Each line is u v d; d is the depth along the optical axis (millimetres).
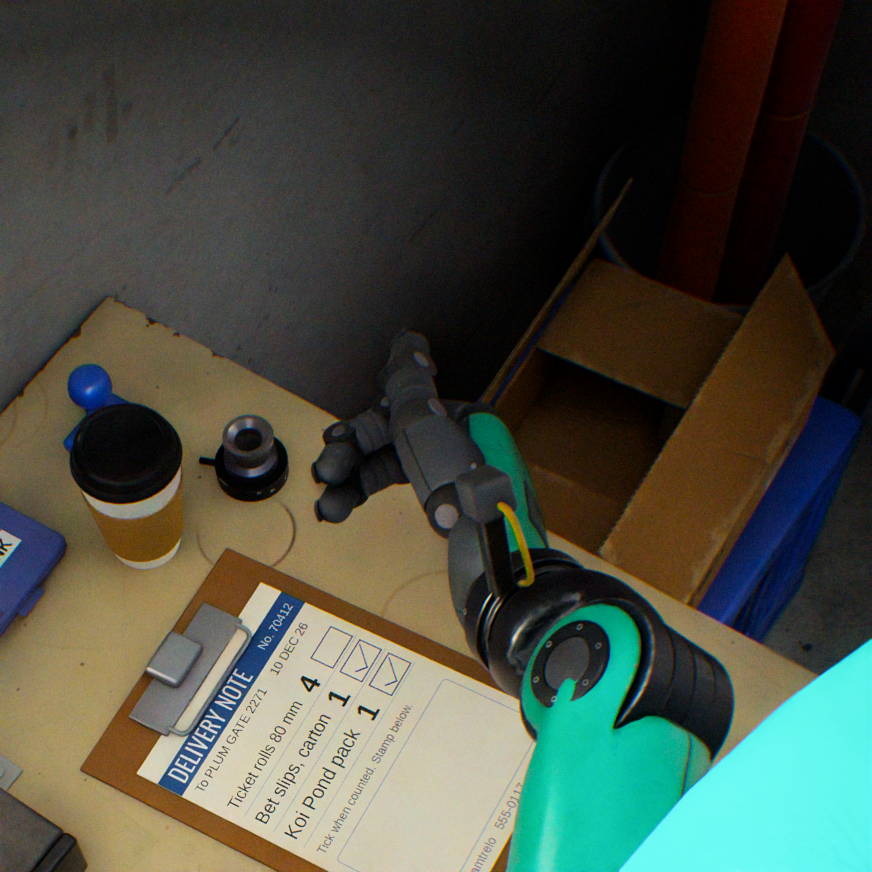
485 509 706
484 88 1526
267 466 1068
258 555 1064
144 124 1108
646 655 698
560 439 1608
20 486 1104
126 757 1010
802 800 69
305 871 968
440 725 996
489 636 793
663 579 1380
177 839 987
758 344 1420
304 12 1200
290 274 1400
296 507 1076
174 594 1058
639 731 692
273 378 1479
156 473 971
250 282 1349
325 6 1220
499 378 1396
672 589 1389
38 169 1039
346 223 1437
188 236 1231
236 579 1054
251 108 1209
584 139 1811
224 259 1294
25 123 1005
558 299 1528
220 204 1245
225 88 1167
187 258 1246
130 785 1002
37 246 1081
